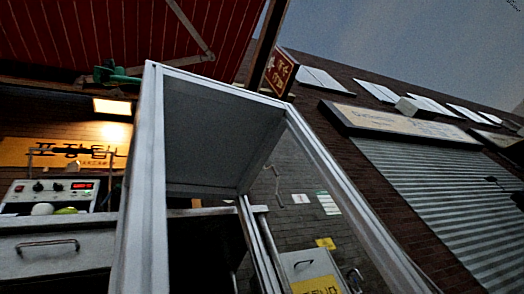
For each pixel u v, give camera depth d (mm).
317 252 1341
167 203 1676
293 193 2192
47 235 733
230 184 965
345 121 3552
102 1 1769
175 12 1829
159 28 2034
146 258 242
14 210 909
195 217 935
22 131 1733
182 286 1302
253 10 2062
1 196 1343
